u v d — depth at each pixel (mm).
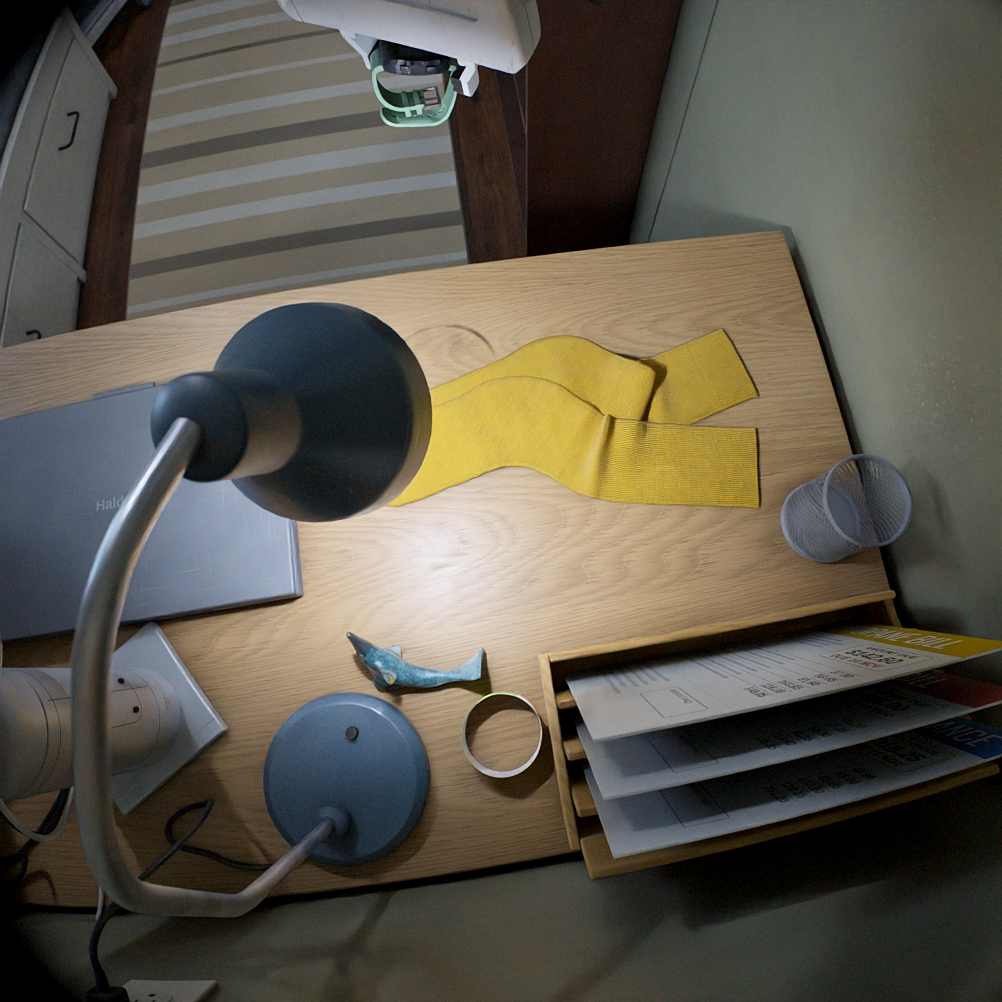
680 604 577
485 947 383
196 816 511
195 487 556
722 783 391
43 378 607
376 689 547
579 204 1298
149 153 1557
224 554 542
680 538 592
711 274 667
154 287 1452
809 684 366
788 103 653
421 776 514
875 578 590
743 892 400
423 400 327
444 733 540
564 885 474
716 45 796
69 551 536
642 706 385
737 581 584
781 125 679
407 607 566
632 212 1372
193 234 1493
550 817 526
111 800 189
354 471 295
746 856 464
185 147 1564
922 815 460
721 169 866
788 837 485
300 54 1660
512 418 607
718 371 633
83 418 568
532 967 347
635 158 1189
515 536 586
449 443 599
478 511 591
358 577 571
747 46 713
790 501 603
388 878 507
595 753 403
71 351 616
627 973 323
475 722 543
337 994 338
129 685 469
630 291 657
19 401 599
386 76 1644
